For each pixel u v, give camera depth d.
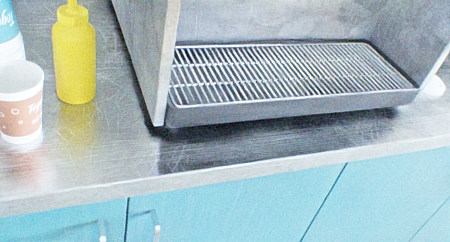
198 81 0.703
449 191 1.125
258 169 0.682
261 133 0.727
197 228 0.784
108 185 0.577
